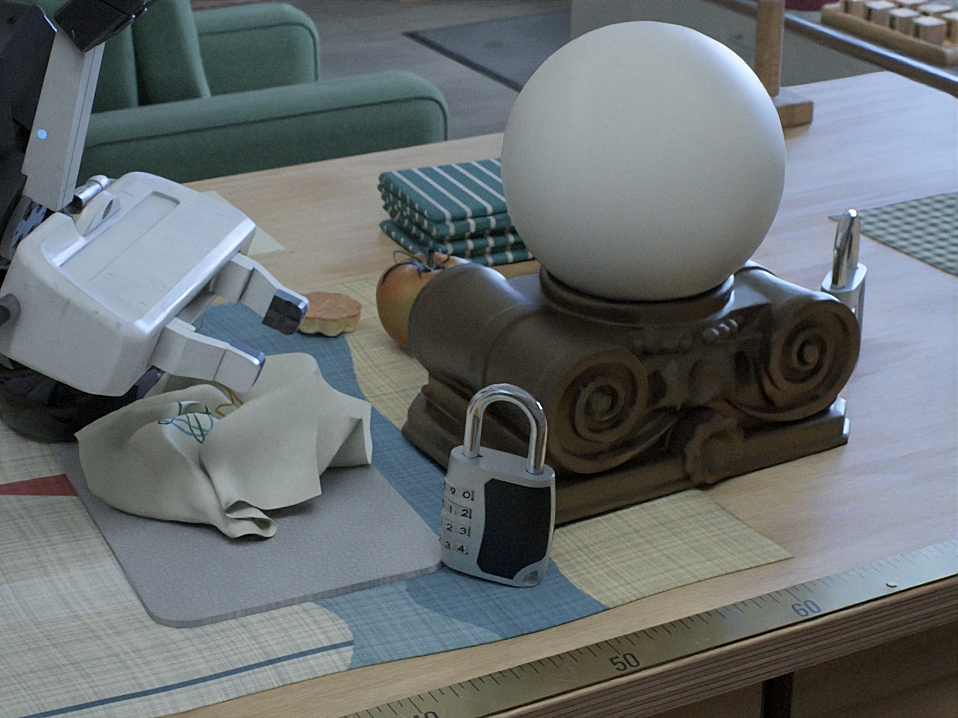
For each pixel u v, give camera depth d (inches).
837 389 43.10
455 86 195.71
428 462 42.88
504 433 41.07
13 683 35.06
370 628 36.71
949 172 60.71
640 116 38.78
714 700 37.92
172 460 39.60
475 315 41.77
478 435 37.46
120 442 40.75
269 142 107.93
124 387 35.68
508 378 40.30
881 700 40.16
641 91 38.95
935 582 38.23
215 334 49.26
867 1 146.12
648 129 38.71
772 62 64.83
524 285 42.86
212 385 43.71
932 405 45.55
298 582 37.90
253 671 35.36
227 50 124.95
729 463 41.61
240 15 126.25
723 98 39.27
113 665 35.59
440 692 34.70
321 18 220.18
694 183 38.86
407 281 47.05
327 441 40.45
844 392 46.20
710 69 39.52
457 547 38.07
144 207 40.50
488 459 37.60
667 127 38.74
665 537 39.84
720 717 38.17
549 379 39.08
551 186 39.55
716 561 38.92
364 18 220.15
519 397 36.77
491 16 220.90
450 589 38.00
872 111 66.51
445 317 42.31
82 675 35.29
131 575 38.14
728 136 39.10
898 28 141.71
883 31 141.65
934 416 45.02
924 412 45.21
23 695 34.71
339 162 61.63
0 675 35.29
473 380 41.42
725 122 39.12
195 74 111.11
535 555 37.69
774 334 41.67
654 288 40.27
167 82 110.26
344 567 38.42
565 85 39.66
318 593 37.59
